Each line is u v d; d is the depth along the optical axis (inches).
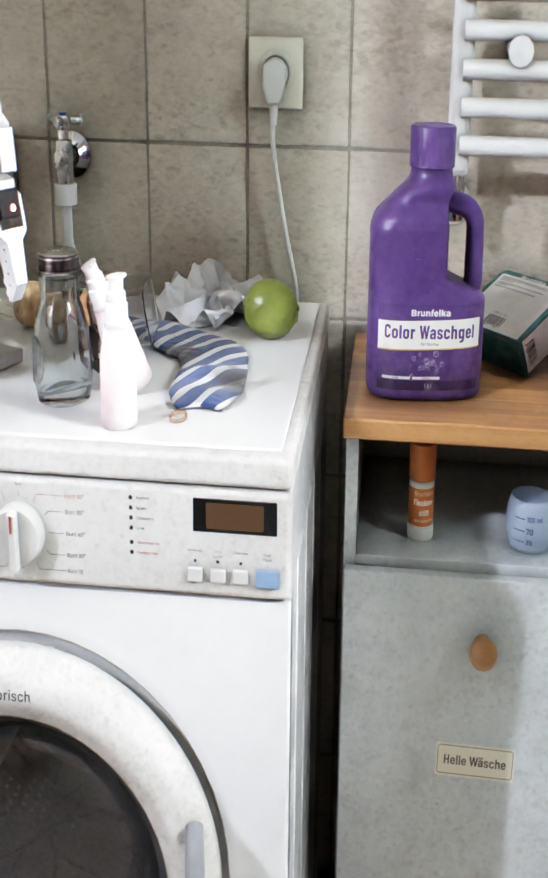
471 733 55.43
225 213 63.00
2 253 43.45
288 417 45.24
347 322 63.89
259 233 63.07
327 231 62.61
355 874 58.47
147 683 45.10
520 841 56.78
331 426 65.69
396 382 53.32
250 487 42.19
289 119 61.17
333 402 65.28
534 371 57.98
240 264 63.68
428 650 54.47
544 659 53.88
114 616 44.44
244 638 44.03
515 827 56.60
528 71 55.57
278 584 42.83
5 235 43.11
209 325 56.39
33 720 44.36
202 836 44.34
